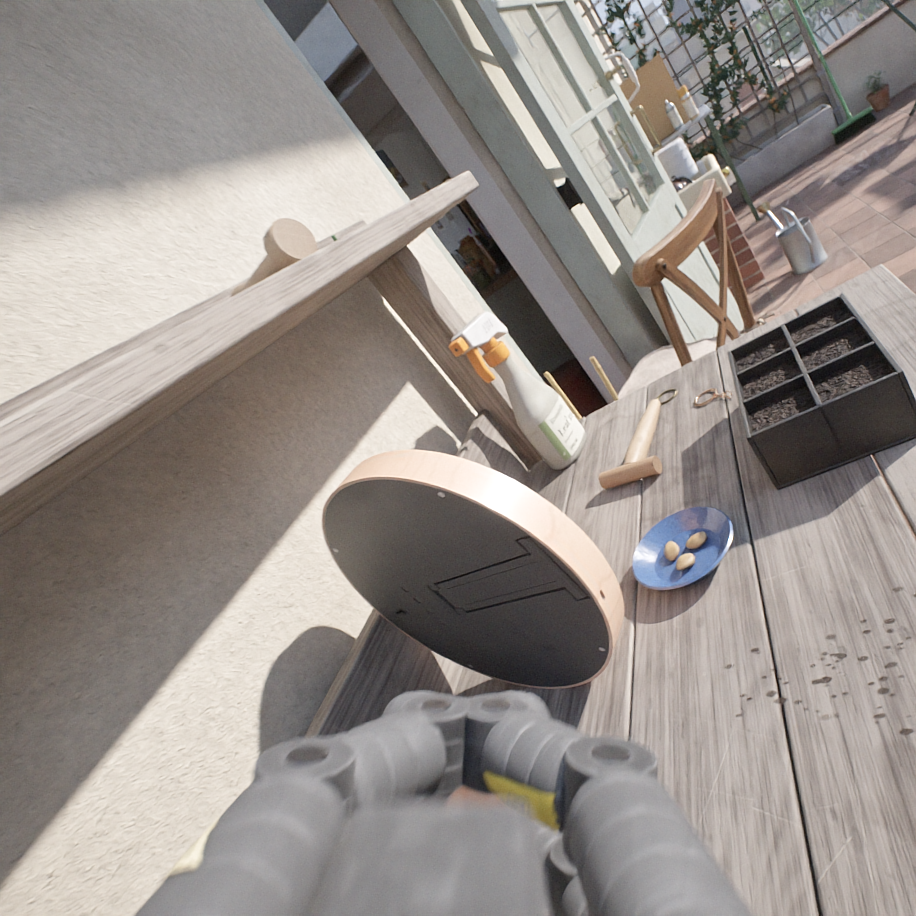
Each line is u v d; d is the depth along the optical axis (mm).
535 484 782
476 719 126
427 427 746
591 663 410
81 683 350
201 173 603
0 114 453
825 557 399
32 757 319
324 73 4426
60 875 309
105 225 488
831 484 448
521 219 1891
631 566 521
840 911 252
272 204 676
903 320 556
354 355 685
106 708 355
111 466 414
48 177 464
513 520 334
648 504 581
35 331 409
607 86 2342
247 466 505
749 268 3135
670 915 67
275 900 71
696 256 2540
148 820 349
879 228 2757
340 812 95
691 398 698
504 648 450
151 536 417
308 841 84
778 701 340
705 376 720
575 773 103
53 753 327
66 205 467
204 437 483
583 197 1806
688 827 86
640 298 2216
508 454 801
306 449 567
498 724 125
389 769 110
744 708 351
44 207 451
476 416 801
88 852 322
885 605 346
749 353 585
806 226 2772
